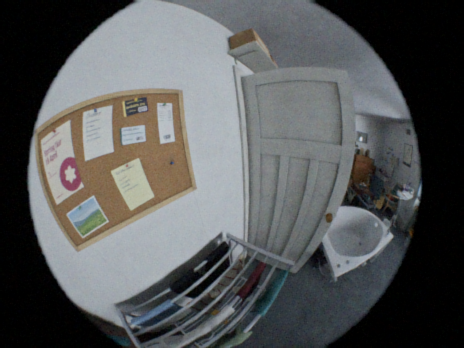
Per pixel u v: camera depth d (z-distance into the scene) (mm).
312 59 525
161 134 334
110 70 109
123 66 138
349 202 1617
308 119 481
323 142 470
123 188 261
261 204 921
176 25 151
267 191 842
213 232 674
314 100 406
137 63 171
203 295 326
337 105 321
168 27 138
